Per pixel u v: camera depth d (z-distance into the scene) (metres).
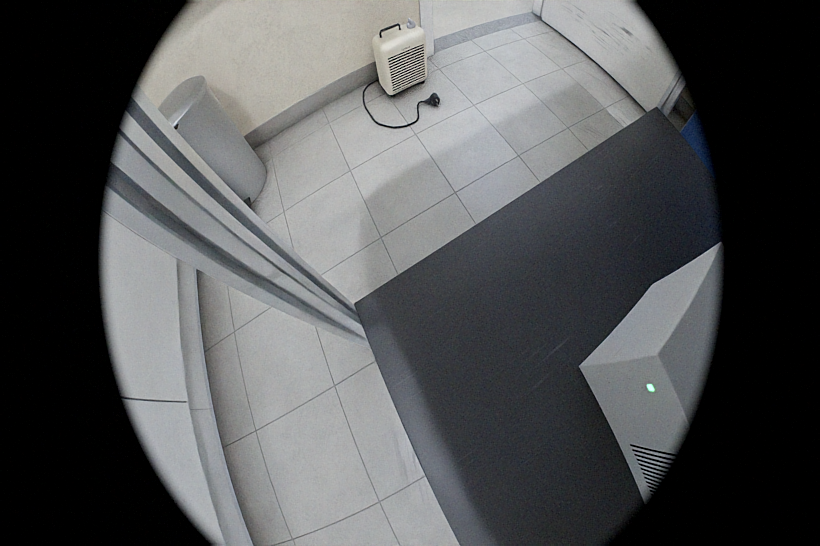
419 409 0.412
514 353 0.428
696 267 0.286
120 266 0.442
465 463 0.373
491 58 1.103
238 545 0.458
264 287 0.228
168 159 0.108
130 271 0.474
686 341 0.219
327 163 0.946
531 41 1.149
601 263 0.465
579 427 0.368
